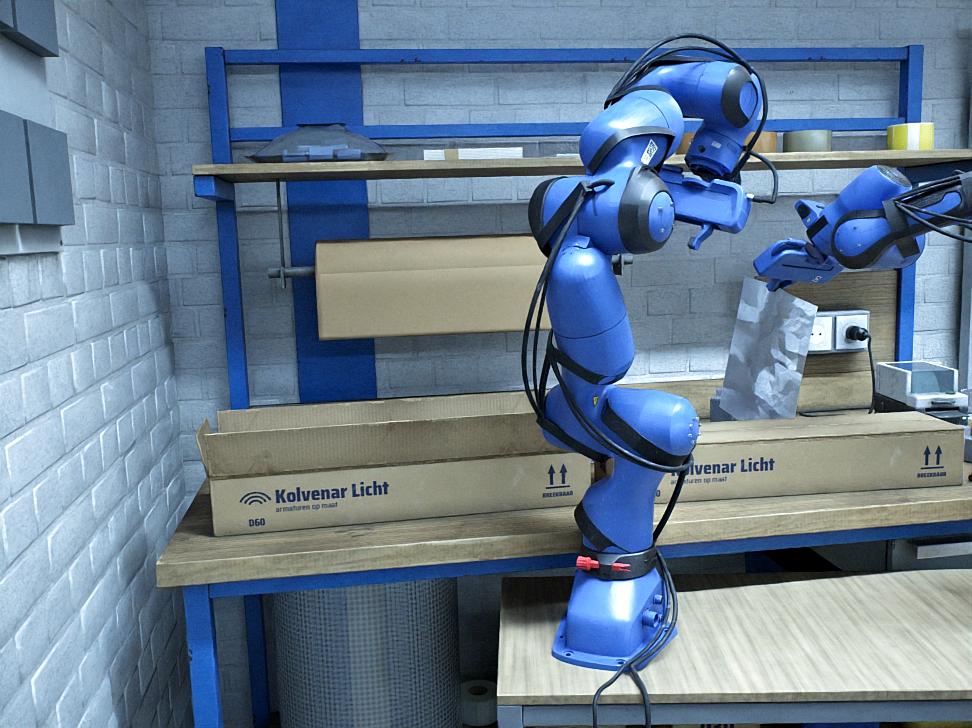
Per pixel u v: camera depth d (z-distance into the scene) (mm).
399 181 2204
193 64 2100
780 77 2310
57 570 1267
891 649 1355
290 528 1552
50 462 1261
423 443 1563
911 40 2351
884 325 2379
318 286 1904
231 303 2111
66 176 1291
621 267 2049
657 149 1306
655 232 1231
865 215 1524
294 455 1527
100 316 1553
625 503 1378
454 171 1922
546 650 1387
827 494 1661
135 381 1781
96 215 1568
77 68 1500
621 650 1333
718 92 1474
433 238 1980
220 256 2093
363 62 2087
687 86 1504
